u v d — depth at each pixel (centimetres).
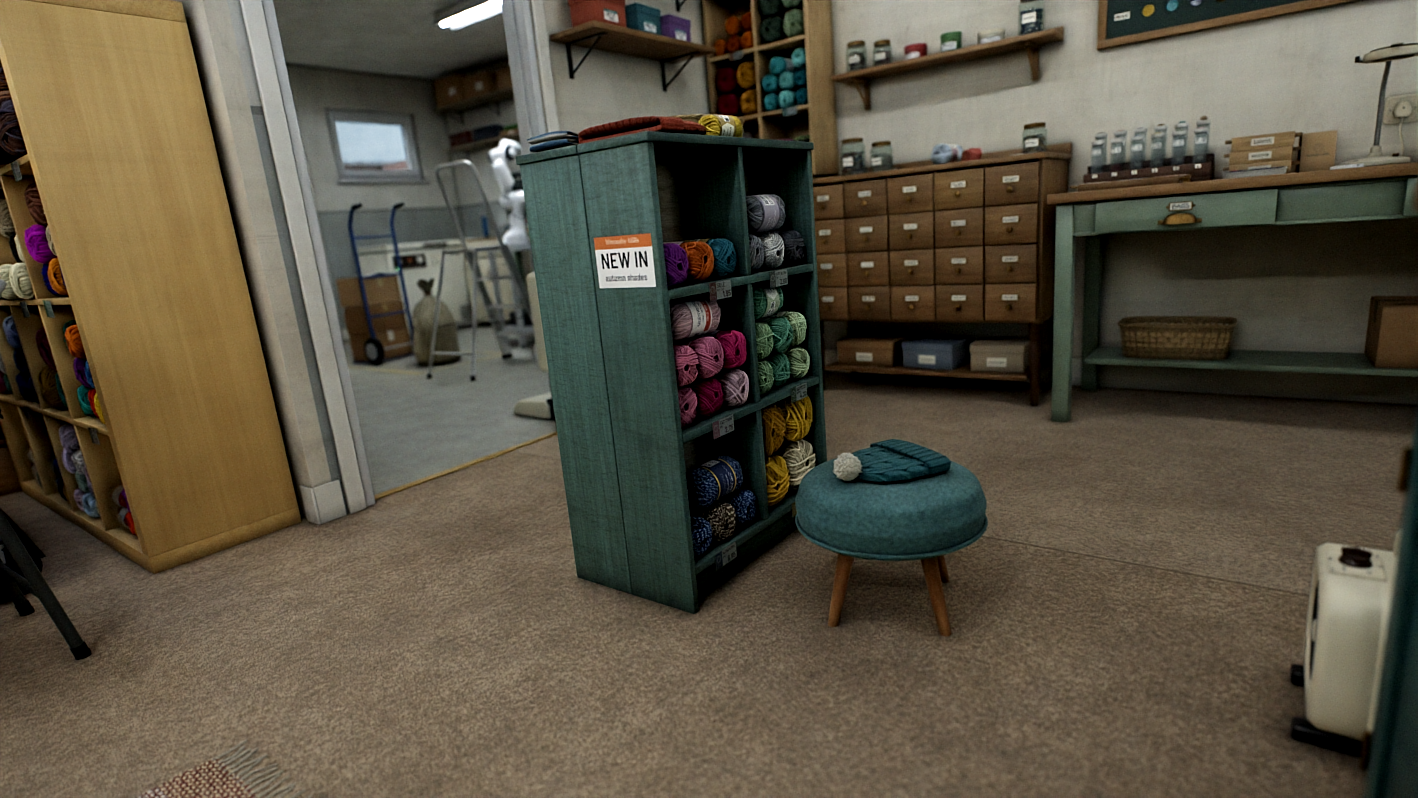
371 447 308.9
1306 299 258.8
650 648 142.6
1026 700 118.6
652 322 141.3
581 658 141.2
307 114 659.6
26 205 201.0
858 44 320.9
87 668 153.1
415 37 599.3
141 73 188.0
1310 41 242.5
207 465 206.2
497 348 568.3
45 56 173.3
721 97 355.8
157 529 197.8
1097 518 182.4
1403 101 230.9
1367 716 97.3
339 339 225.5
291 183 210.0
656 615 154.6
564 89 288.3
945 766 106.1
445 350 508.3
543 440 296.7
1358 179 201.1
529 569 181.4
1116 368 299.3
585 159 141.7
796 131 359.2
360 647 152.0
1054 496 198.0
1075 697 118.3
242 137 200.6
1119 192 232.6
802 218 181.4
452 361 513.6
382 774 114.4
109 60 182.7
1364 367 231.8
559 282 154.3
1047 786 100.9
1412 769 63.6
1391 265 243.6
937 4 308.1
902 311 304.2
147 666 151.8
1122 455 224.1
